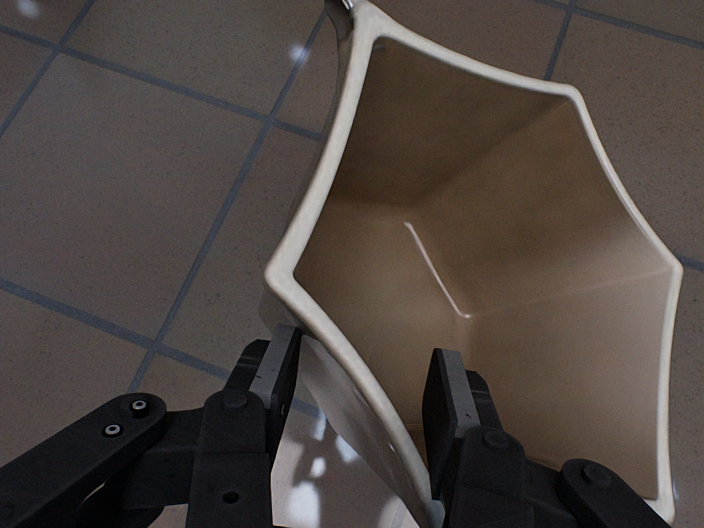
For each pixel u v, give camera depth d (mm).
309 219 128
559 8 427
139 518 102
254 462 85
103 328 349
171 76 411
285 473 319
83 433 94
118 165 387
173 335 347
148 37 423
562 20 424
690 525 308
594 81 405
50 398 335
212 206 376
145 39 423
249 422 103
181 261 363
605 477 99
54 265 363
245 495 79
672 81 404
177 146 392
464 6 429
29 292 357
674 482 315
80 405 333
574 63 410
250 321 349
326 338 124
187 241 368
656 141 388
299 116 398
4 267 363
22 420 331
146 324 349
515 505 84
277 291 121
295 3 432
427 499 126
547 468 109
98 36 424
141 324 349
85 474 85
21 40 424
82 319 351
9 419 331
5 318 352
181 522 312
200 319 350
